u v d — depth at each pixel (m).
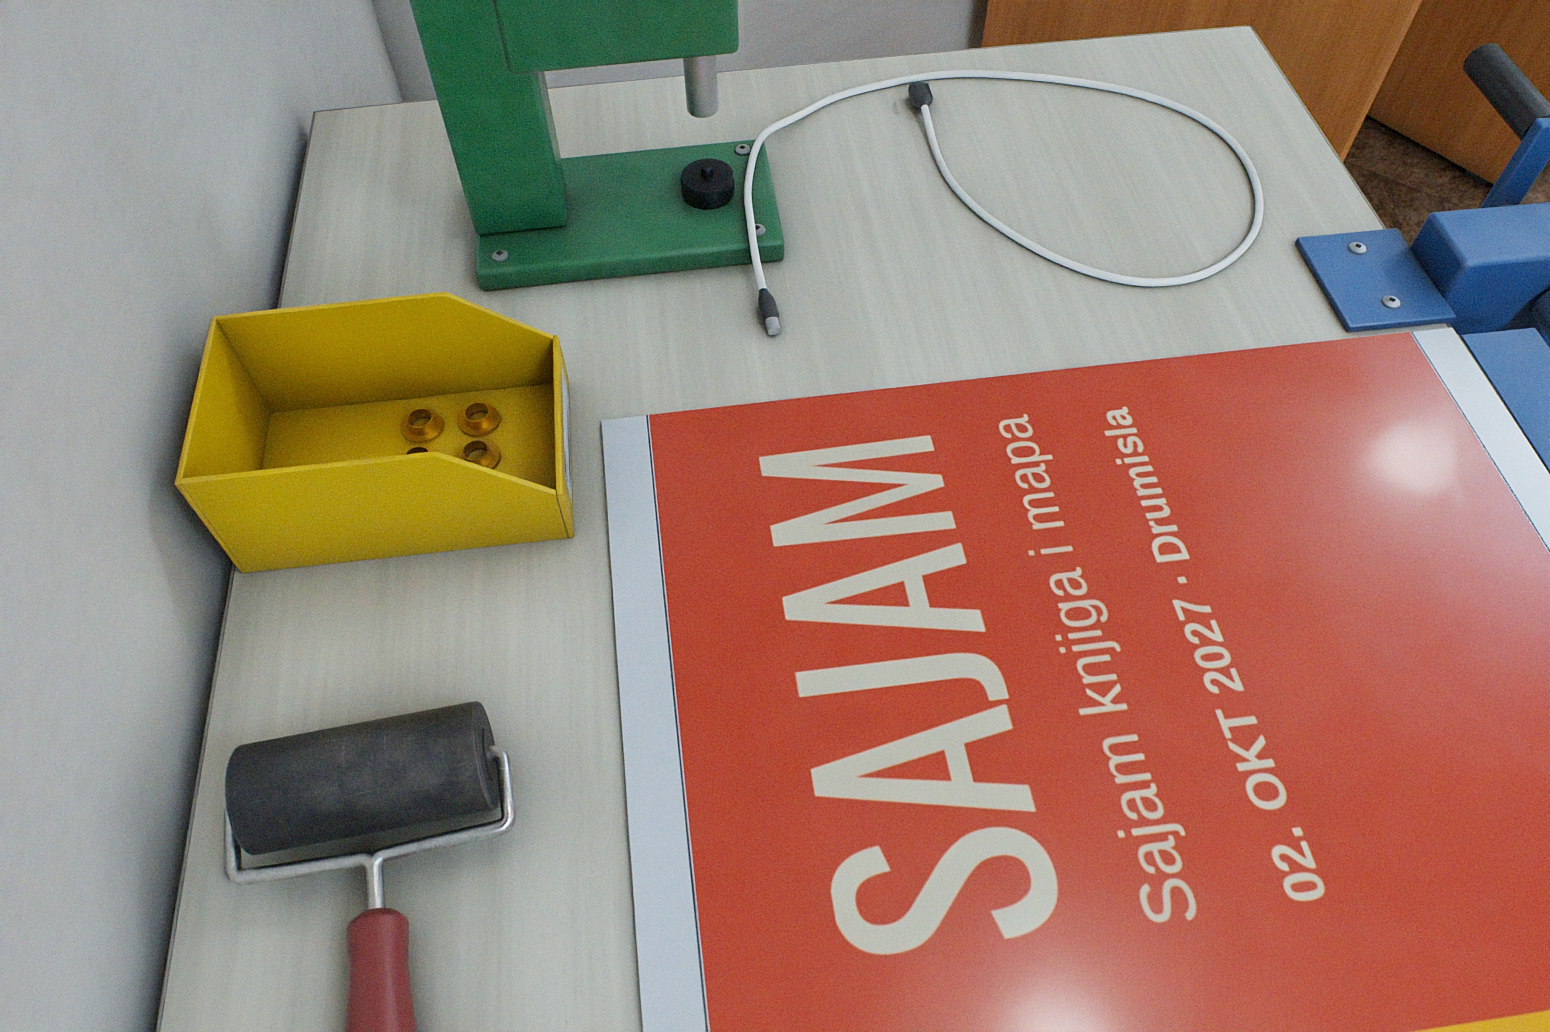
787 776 0.479
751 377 0.612
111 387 0.473
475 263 0.671
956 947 0.437
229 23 0.652
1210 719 0.487
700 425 0.590
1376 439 0.571
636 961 0.440
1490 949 0.429
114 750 0.444
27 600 0.397
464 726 0.450
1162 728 0.486
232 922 0.453
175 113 0.565
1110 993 0.425
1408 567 0.528
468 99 0.584
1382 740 0.479
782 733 0.490
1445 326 0.619
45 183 0.437
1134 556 0.536
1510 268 0.610
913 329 0.629
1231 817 0.462
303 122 0.773
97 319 0.467
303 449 0.588
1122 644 0.510
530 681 0.512
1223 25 1.391
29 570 0.400
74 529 0.433
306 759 0.444
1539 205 0.629
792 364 0.617
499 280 0.650
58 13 0.459
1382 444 0.570
